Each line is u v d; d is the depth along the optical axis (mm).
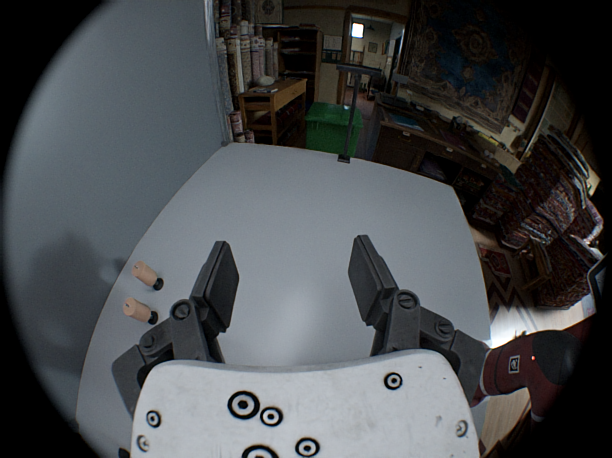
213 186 730
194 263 515
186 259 521
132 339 344
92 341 292
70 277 254
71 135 190
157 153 544
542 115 1199
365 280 86
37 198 129
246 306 450
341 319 438
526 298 1122
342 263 535
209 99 708
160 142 540
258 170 796
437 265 530
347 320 436
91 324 312
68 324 216
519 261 1445
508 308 1107
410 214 666
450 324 58
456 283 487
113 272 433
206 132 784
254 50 1521
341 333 416
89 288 326
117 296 412
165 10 218
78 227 284
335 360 375
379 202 696
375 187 751
